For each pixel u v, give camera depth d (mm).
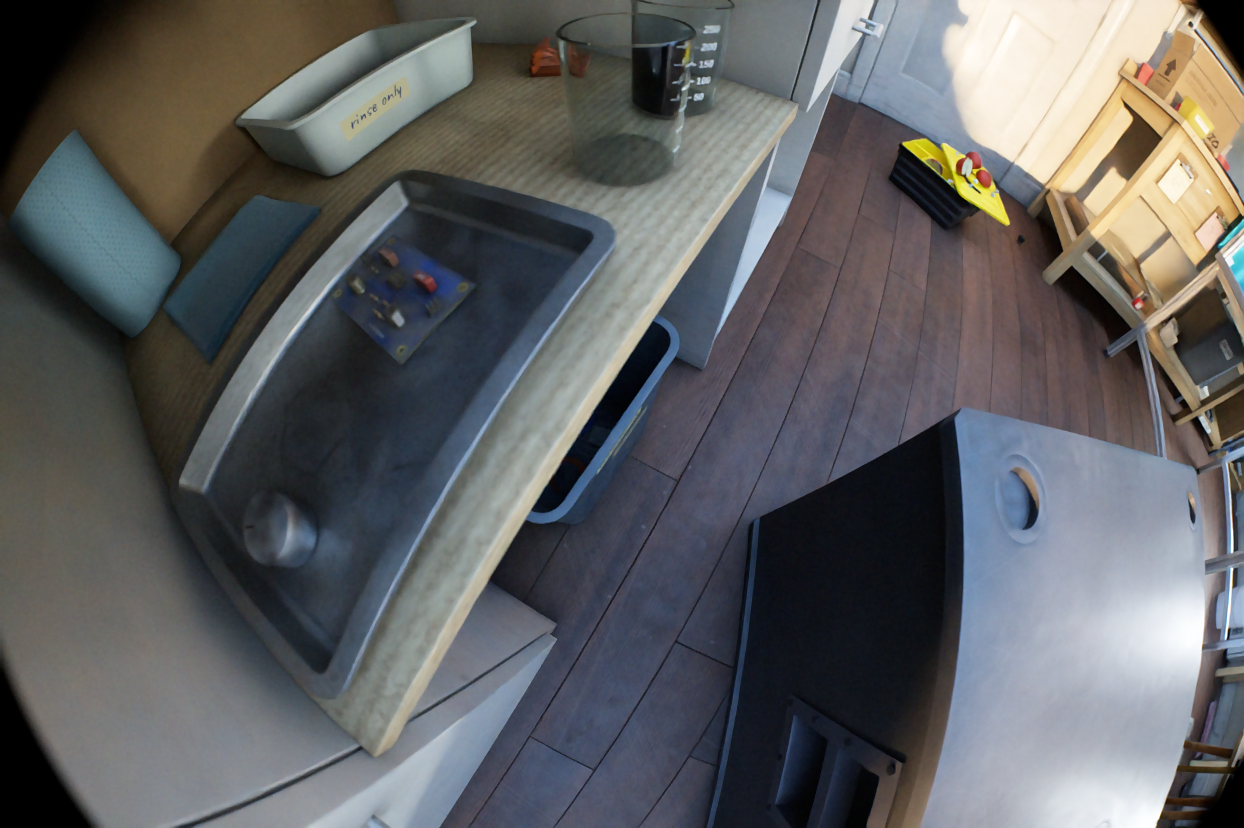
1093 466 214
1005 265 1032
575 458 729
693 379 810
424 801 201
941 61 976
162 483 143
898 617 253
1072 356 913
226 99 206
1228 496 504
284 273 206
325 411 168
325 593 137
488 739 387
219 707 70
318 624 131
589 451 743
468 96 287
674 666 615
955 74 984
